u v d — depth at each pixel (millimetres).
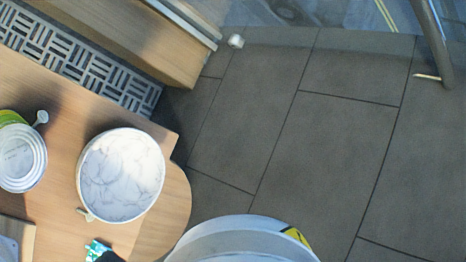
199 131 1191
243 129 1074
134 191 536
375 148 796
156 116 1375
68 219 496
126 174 541
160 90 1410
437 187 667
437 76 739
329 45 985
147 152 530
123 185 536
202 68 1303
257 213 936
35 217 457
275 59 1095
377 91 843
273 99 1043
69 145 483
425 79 767
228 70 1211
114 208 510
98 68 1218
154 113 1391
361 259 720
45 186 465
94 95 497
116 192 528
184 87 1305
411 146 740
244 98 1117
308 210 848
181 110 1291
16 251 422
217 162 1091
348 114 873
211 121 1172
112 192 525
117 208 512
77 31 1098
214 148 1120
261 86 1091
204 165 1120
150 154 529
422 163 710
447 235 609
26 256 439
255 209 945
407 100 783
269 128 1014
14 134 335
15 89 412
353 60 917
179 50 1226
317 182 861
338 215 795
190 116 1247
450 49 740
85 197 476
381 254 695
